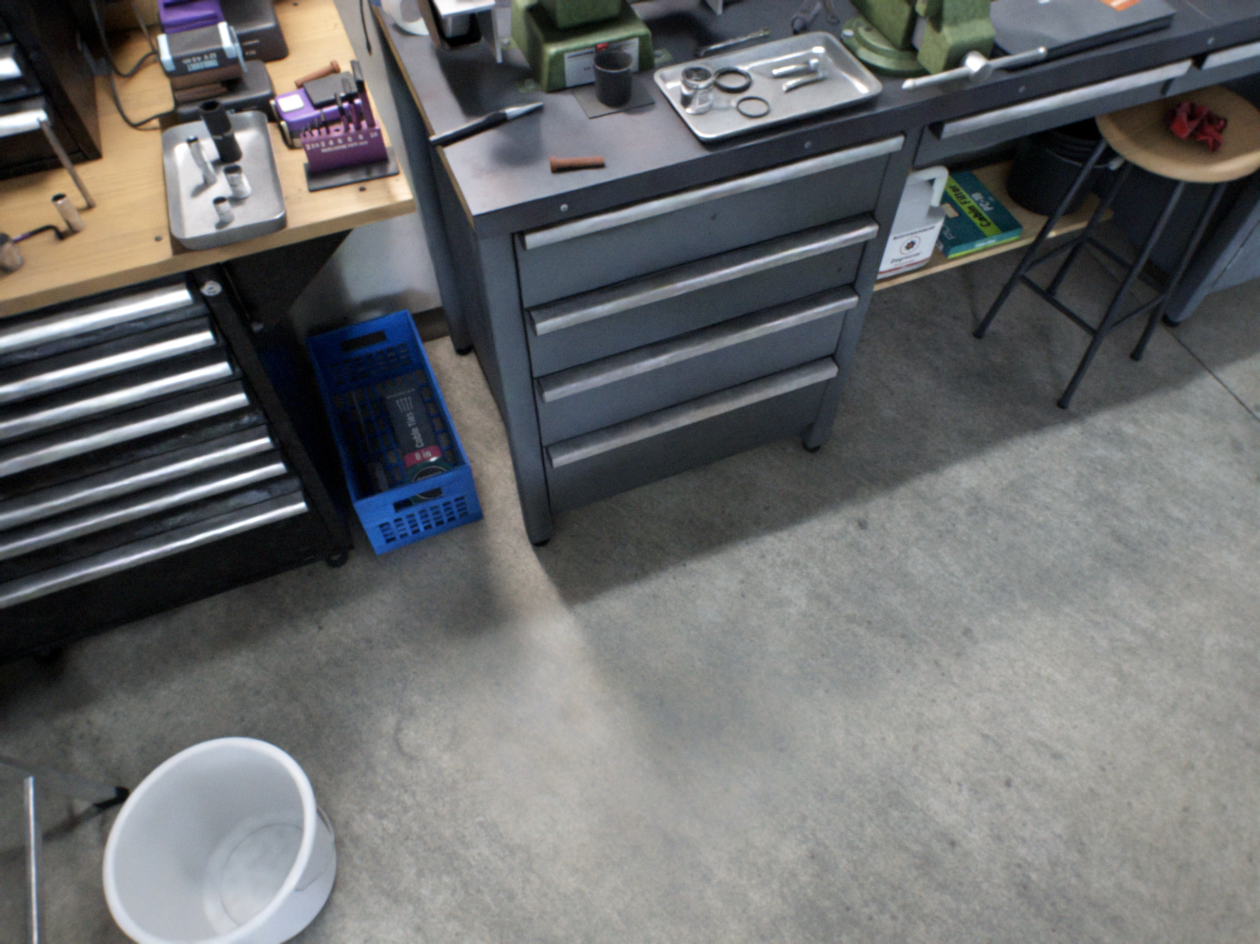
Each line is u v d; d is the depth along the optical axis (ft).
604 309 4.472
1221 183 5.912
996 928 4.916
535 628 5.916
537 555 6.228
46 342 3.867
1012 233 7.343
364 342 7.162
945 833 5.198
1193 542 6.315
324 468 5.664
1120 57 4.477
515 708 5.608
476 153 3.938
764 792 5.325
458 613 5.975
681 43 4.445
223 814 5.021
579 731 5.527
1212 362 7.276
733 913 4.953
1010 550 6.271
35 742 5.468
